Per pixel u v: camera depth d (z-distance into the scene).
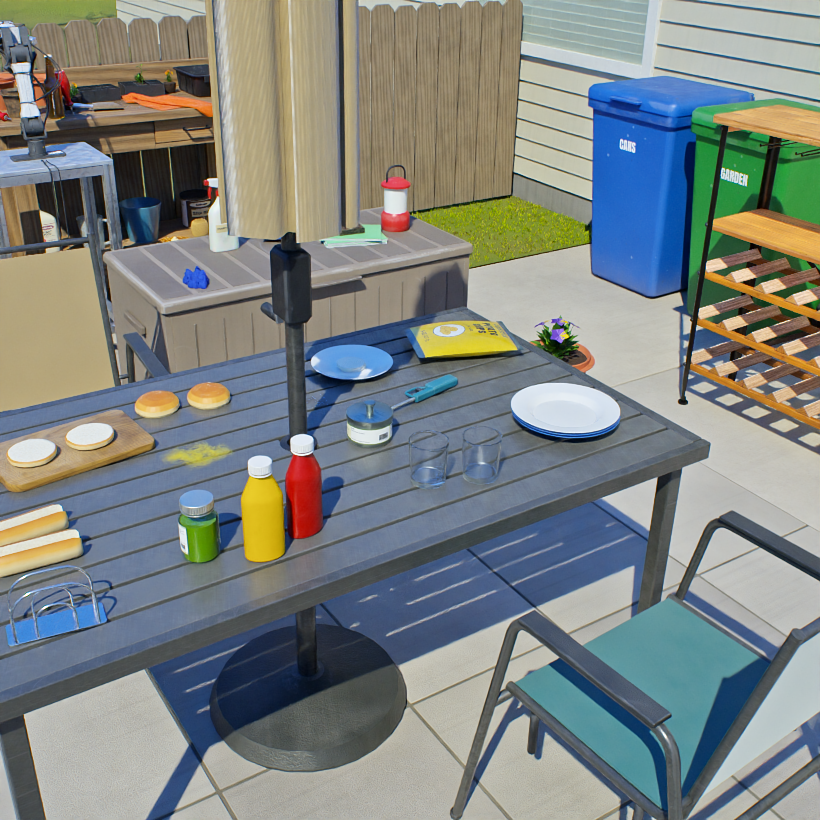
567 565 2.979
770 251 4.184
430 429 2.206
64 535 1.772
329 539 1.830
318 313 3.538
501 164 6.307
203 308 3.286
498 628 2.721
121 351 3.767
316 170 1.761
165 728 2.380
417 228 3.927
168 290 3.290
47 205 4.895
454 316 2.785
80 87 4.581
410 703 2.471
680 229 4.786
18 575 1.720
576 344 3.857
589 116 5.743
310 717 2.332
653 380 4.117
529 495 1.974
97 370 2.875
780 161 3.993
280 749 2.264
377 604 2.803
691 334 3.797
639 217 4.781
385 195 3.844
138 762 2.288
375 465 2.066
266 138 1.734
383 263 3.591
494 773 2.277
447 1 6.602
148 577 1.734
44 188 4.855
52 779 2.240
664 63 5.194
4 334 2.741
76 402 2.290
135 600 1.666
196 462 2.077
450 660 2.606
